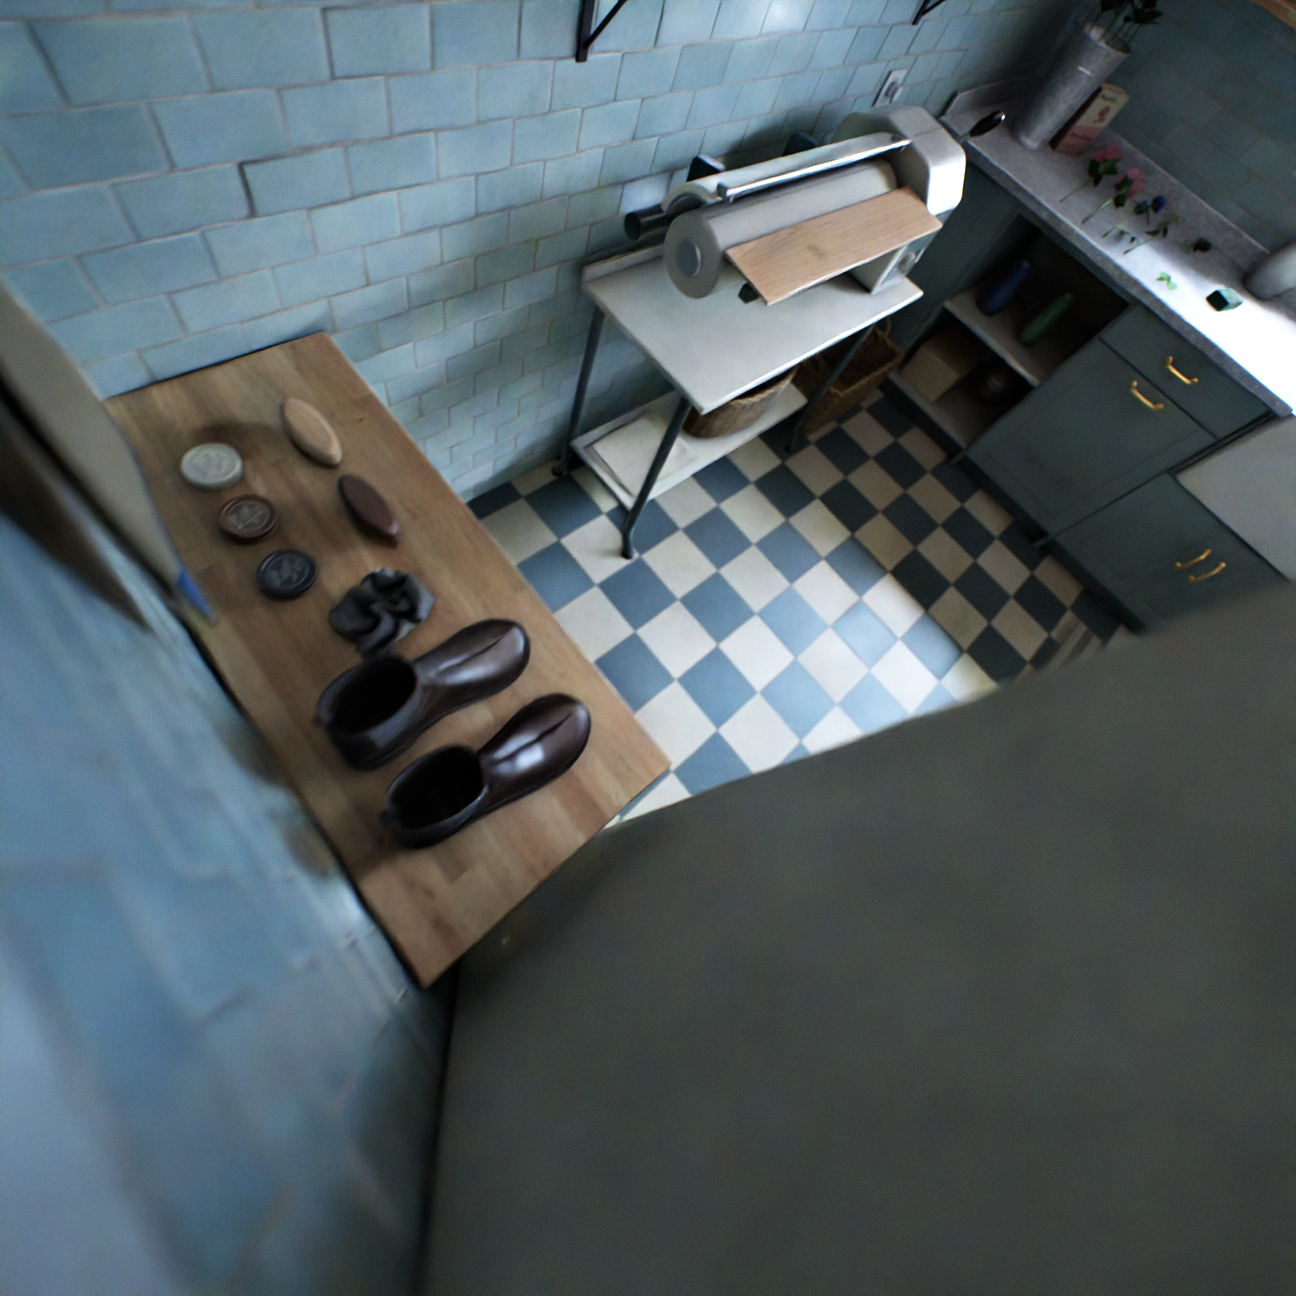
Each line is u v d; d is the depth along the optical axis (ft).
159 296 2.769
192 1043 0.760
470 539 3.109
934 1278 0.385
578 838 2.610
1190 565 6.864
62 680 1.105
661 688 5.857
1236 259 6.683
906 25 4.845
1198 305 5.956
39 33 1.932
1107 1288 0.322
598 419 6.703
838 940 0.813
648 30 3.356
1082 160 6.887
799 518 7.306
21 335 1.386
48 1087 0.544
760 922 1.047
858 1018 0.649
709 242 3.743
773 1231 0.500
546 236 4.064
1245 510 6.199
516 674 2.791
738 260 3.698
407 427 4.648
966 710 1.202
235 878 1.287
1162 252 6.310
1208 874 0.491
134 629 1.825
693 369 4.384
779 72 4.306
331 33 2.430
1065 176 6.539
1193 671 0.751
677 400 6.638
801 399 7.188
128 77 2.144
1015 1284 0.352
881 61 5.007
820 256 3.998
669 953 1.242
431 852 2.442
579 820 2.643
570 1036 1.246
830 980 0.747
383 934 2.359
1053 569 8.095
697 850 1.832
